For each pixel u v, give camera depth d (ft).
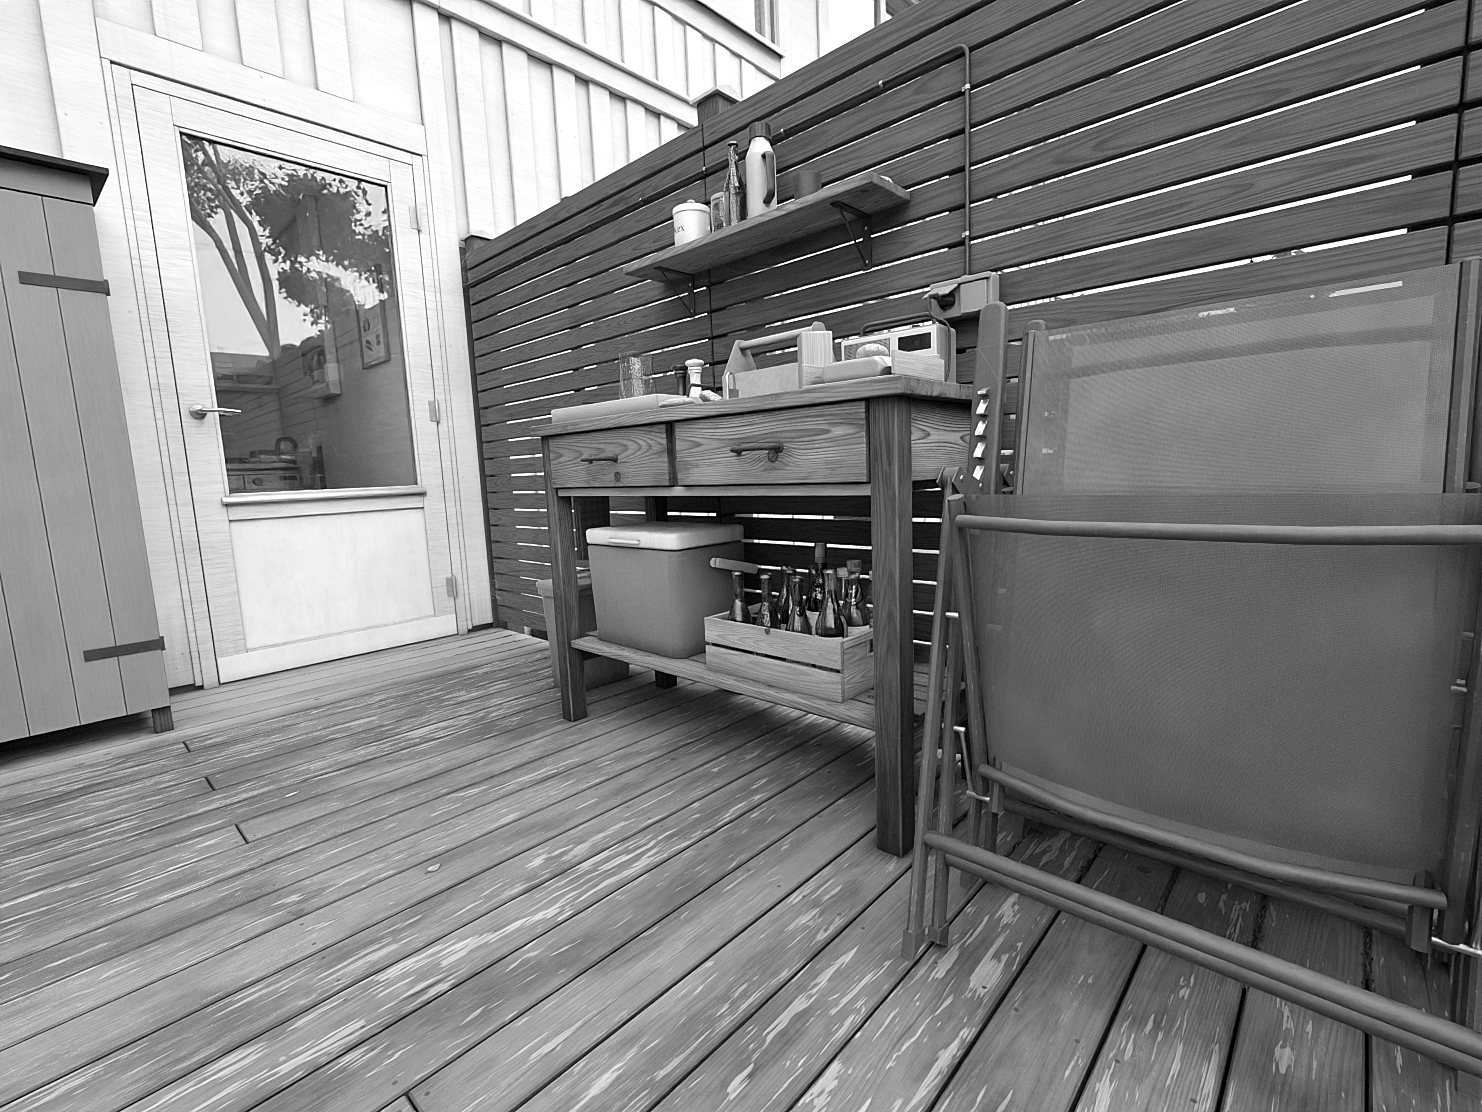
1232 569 2.308
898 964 3.223
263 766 5.813
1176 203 3.970
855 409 3.876
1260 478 2.619
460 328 10.109
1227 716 2.456
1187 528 2.239
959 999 2.998
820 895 3.762
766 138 5.618
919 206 5.059
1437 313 2.290
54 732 6.858
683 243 6.207
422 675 8.334
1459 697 2.038
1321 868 2.416
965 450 4.512
